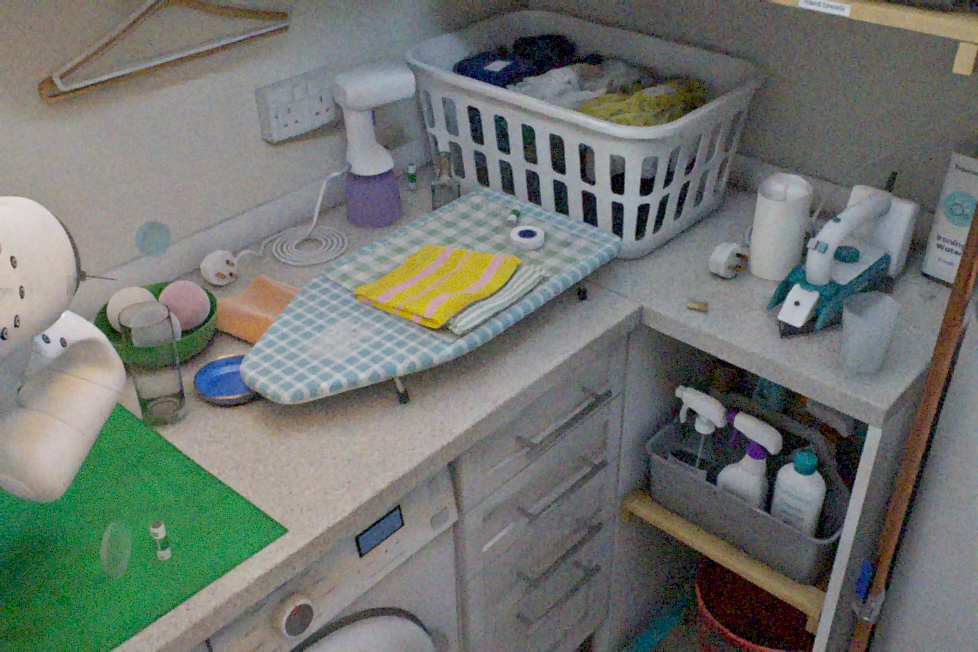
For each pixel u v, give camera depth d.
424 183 1.903
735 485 1.679
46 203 1.431
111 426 1.322
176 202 1.590
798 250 1.573
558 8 1.996
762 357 1.432
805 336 1.467
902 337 1.461
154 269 1.591
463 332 1.316
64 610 1.071
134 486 1.227
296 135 1.719
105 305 1.448
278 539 1.151
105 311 1.447
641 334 1.626
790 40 1.692
